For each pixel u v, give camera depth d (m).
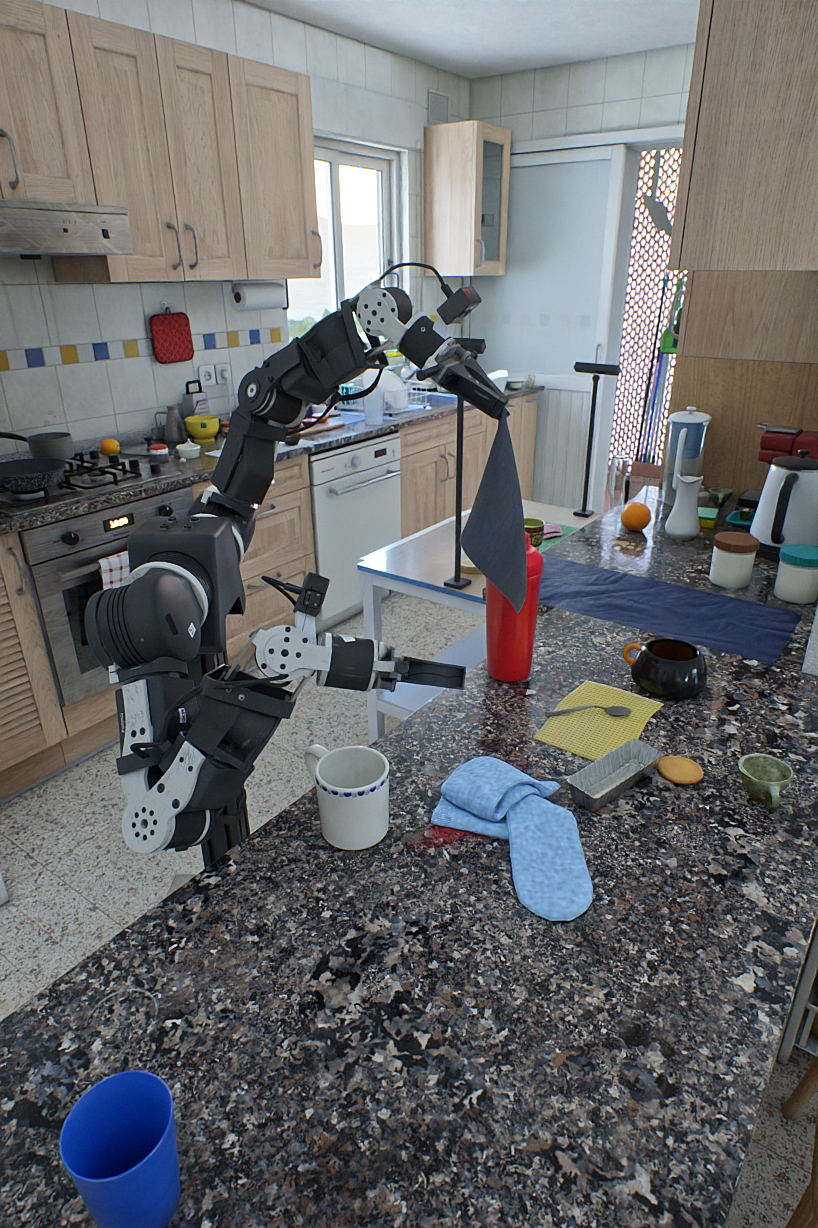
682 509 1.850
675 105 3.648
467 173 3.906
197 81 2.520
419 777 0.993
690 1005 0.684
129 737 0.785
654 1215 0.533
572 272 4.178
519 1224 0.528
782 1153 1.422
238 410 1.063
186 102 2.507
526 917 0.778
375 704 2.517
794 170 1.036
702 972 0.716
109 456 2.667
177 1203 0.538
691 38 3.455
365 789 0.828
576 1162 0.564
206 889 0.815
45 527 2.170
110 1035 0.660
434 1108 0.601
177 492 2.514
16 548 2.142
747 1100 0.606
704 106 1.072
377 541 3.512
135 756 0.768
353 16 3.131
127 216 2.280
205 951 0.741
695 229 1.133
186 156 2.551
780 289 1.984
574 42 3.507
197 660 1.005
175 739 0.799
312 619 0.768
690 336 2.154
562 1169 0.560
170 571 0.869
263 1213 0.535
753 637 1.384
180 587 0.847
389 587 2.290
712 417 2.196
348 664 0.760
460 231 4.040
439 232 4.114
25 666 2.259
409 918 0.777
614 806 0.938
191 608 0.862
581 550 1.818
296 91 2.851
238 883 0.823
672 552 1.802
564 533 2.572
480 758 0.989
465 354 0.950
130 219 2.447
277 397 1.040
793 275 1.956
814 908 0.787
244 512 1.089
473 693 1.189
